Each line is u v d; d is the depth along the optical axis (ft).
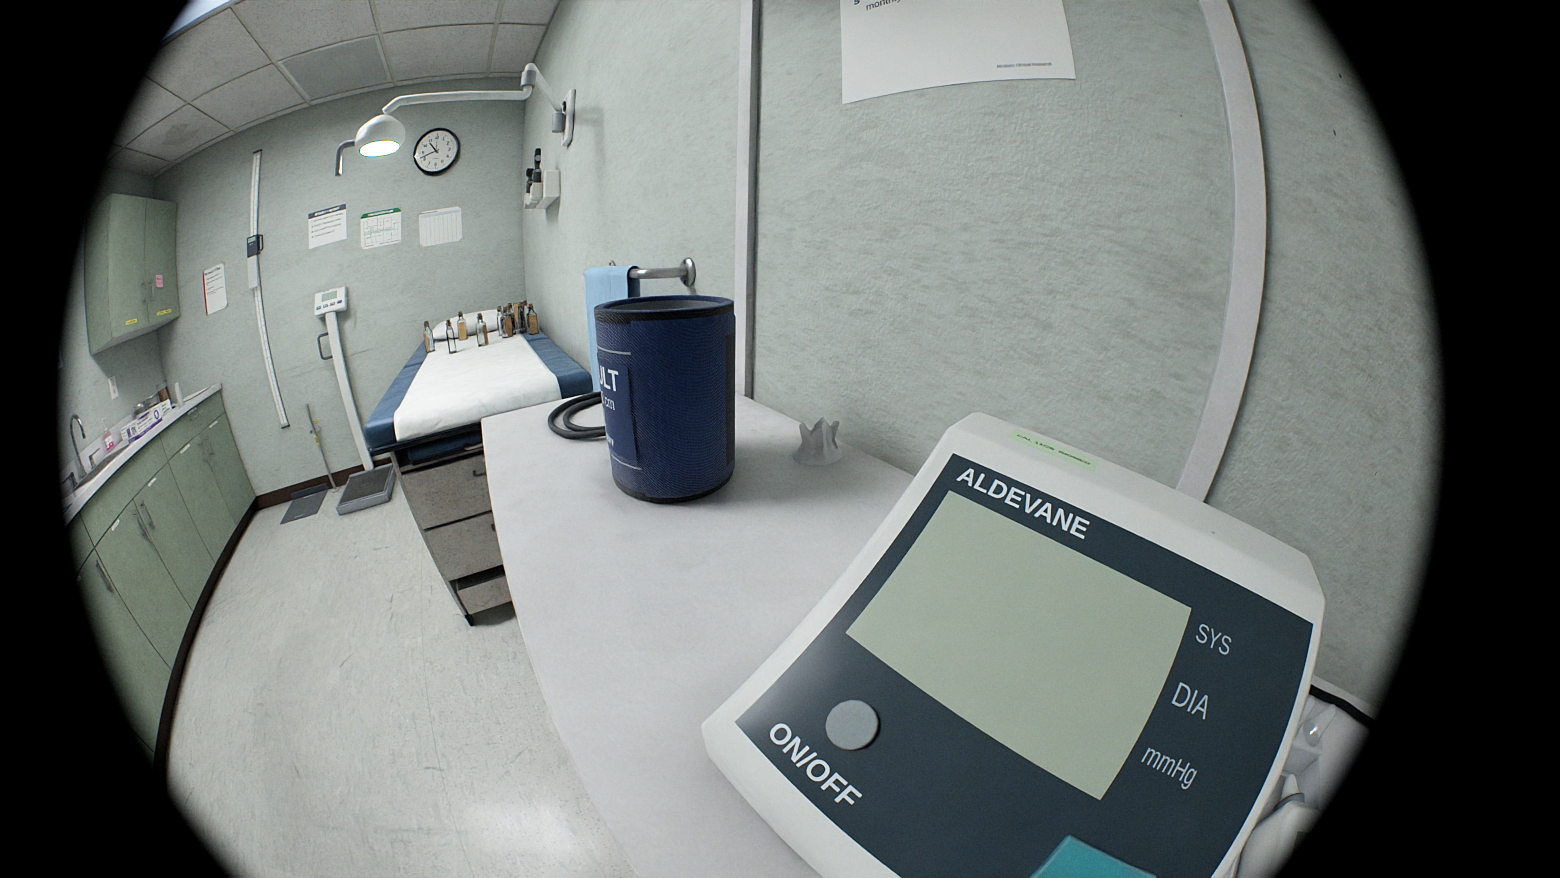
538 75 2.173
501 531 0.785
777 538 0.833
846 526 0.870
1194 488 0.460
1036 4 0.425
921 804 0.218
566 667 0.500
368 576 3.647
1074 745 0.187
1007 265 0.768
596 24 2.327
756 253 1.465
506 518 0.832
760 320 1.540
